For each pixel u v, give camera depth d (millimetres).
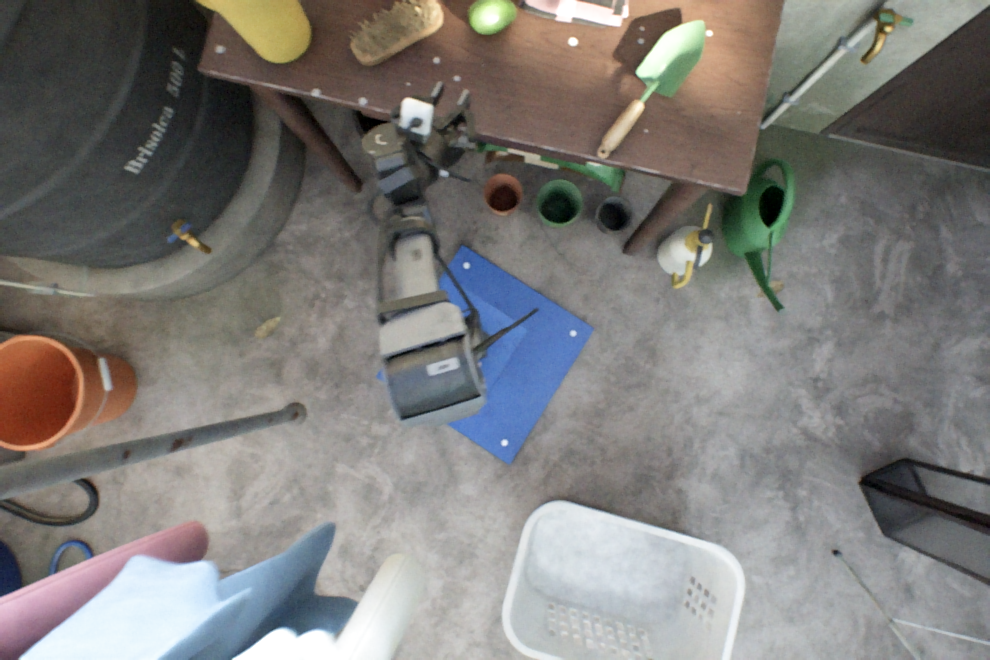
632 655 1506
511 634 1423
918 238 1777
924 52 1334
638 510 1710
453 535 1708
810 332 1754
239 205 1598
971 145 1705
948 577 1686
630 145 988
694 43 984
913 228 1780
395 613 551
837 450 1722
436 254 693
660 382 1744
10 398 1565
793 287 1767
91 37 961
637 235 1558
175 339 1767
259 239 1709
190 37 1270
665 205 1244
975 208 1785
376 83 1001
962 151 1743
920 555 1693
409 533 1709
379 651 483
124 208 1262
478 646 1679
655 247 1781
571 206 1790
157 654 340
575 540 1700
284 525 1714
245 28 891
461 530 1709
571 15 990
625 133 964
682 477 1718
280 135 1623
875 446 1722
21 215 1082
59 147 1007
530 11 998
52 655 331
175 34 1200
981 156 1741
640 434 1730
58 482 817
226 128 1447
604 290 1770
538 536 1702
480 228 1791
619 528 1702
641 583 1687
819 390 1738
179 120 1252
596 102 995
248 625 532
